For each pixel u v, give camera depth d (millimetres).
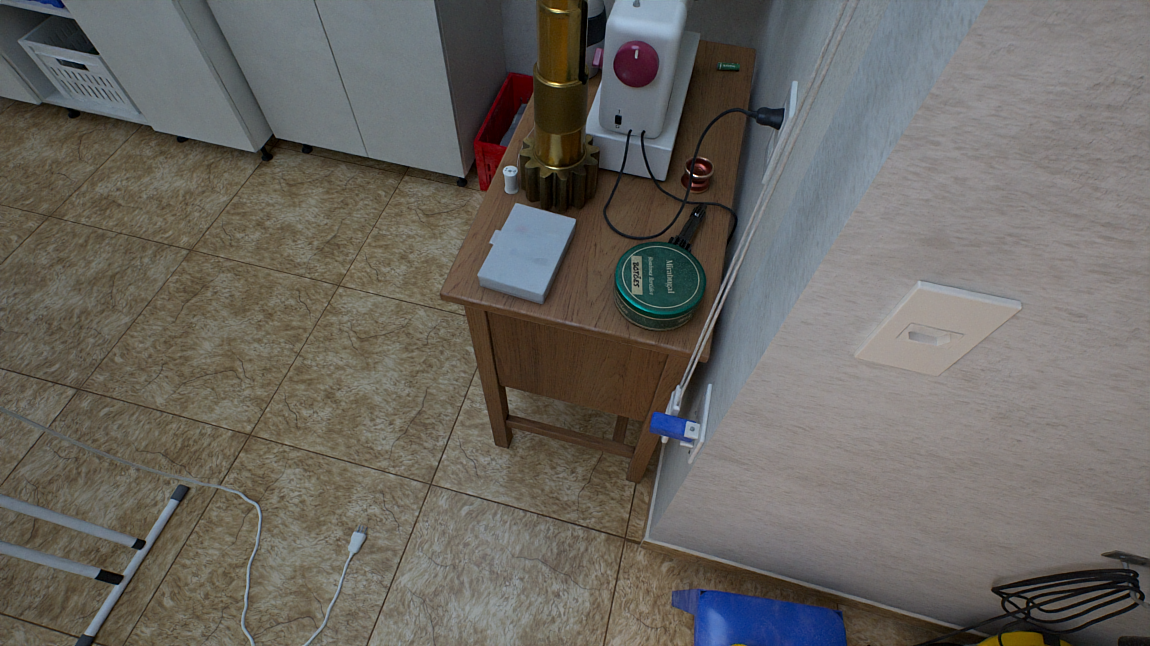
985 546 932
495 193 1108
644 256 965
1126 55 327
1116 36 321
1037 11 320
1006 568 985
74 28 2139
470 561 1460
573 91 903
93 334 1780
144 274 1903
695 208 1070
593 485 1569
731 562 1398
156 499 1524
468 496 1546
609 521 1520
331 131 2012
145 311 1828
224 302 1853
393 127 1921
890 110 432
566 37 832
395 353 1770
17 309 1821
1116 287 457
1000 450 690
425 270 1941
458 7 1664
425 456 1601
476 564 1457
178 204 2068
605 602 1418
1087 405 582
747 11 1813
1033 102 359
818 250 532
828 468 849
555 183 1044
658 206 1101
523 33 2066
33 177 2117
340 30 1665
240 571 1436
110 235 1986
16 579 1418
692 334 951
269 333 1797
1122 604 980
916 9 430
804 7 953
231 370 1727
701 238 1061
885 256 490
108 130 2259
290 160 2200
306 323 1820
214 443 1607
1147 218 403
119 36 1784
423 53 1655
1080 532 809
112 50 1840
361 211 2074
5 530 1477
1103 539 808
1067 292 473
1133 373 529
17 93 2147
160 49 1783
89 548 1458
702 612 1213
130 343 1767
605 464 1601
